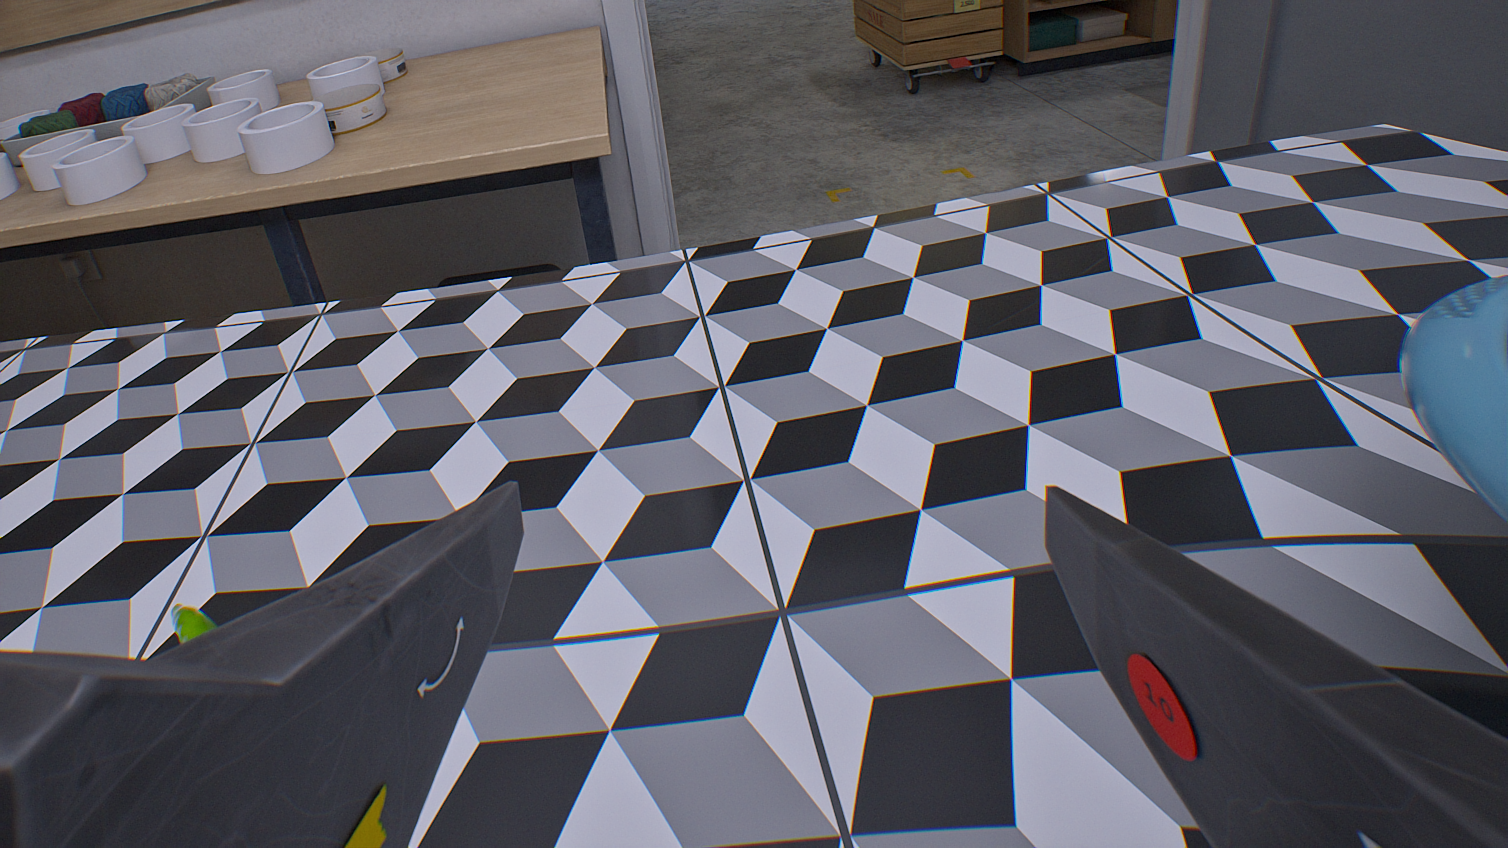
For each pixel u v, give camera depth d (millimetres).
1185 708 71
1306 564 285
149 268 1374
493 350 549
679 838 238
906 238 582
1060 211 568
